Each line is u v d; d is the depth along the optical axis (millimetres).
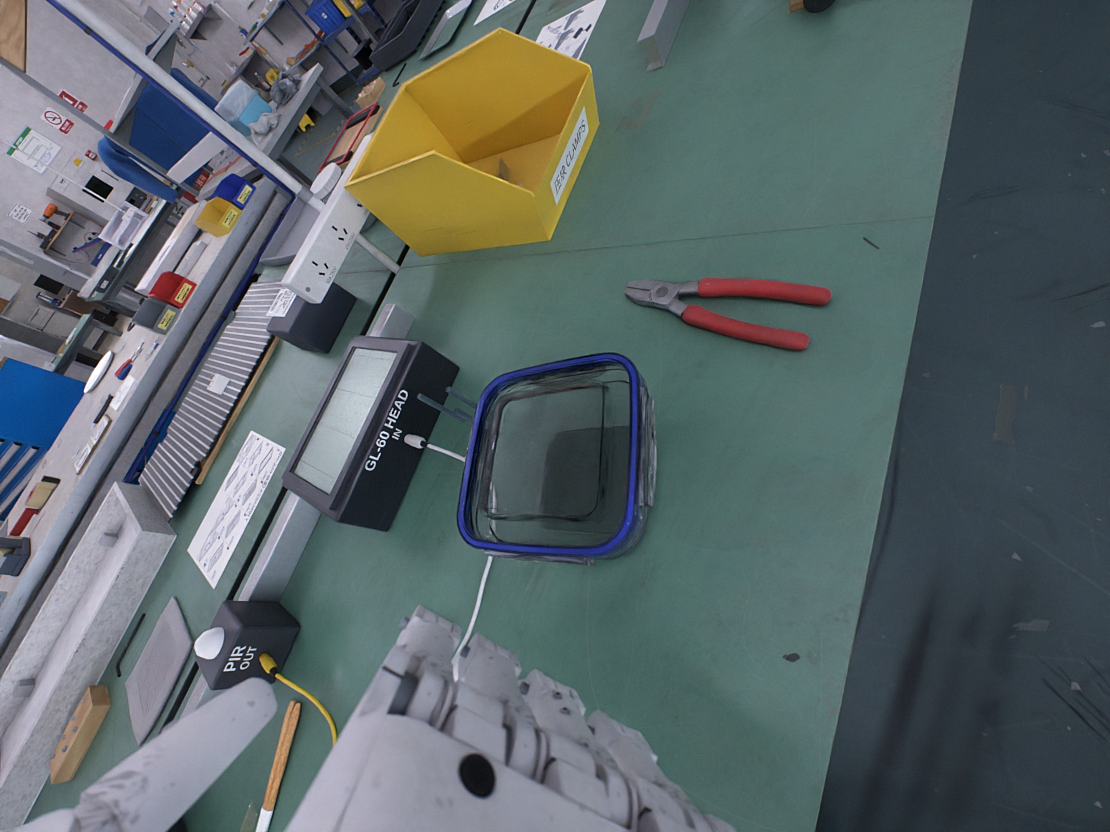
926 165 320
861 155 352
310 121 5259
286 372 819
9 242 4424
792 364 317
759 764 242
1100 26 982
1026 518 748
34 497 1823
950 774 684
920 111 339
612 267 457
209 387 901
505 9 947
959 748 689
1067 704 648
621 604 317
